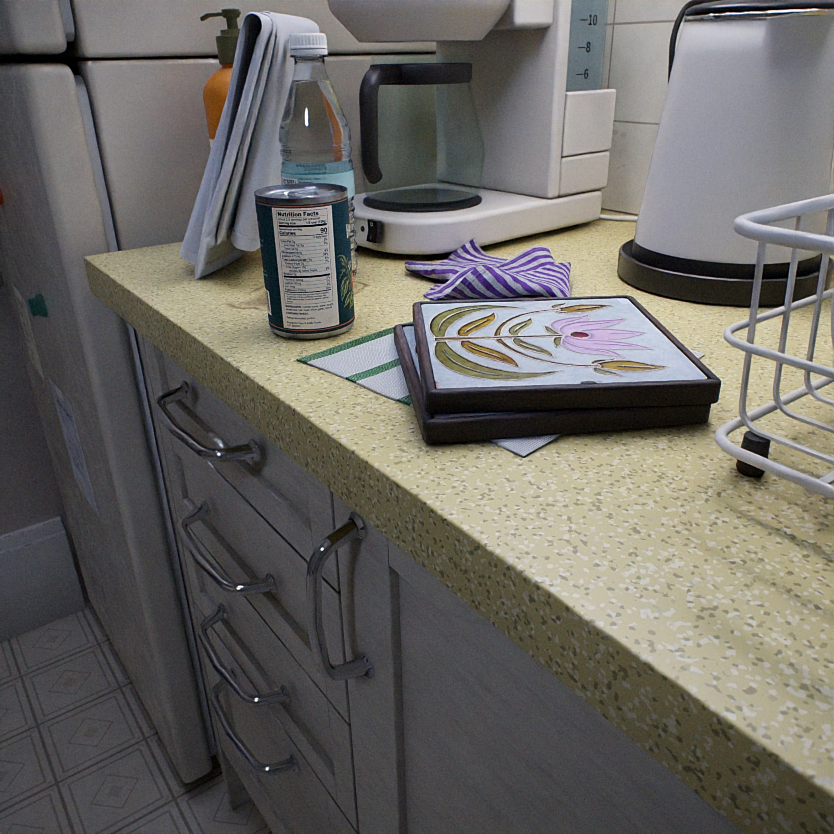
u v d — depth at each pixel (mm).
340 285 539
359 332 560
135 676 1316
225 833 1165
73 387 995
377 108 694
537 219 810
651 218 636
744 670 250
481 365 425
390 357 510
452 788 520
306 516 602
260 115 631
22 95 751
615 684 271
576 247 791
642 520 330
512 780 448
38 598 1571
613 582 292
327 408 440
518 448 389
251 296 648
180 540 964
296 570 635
